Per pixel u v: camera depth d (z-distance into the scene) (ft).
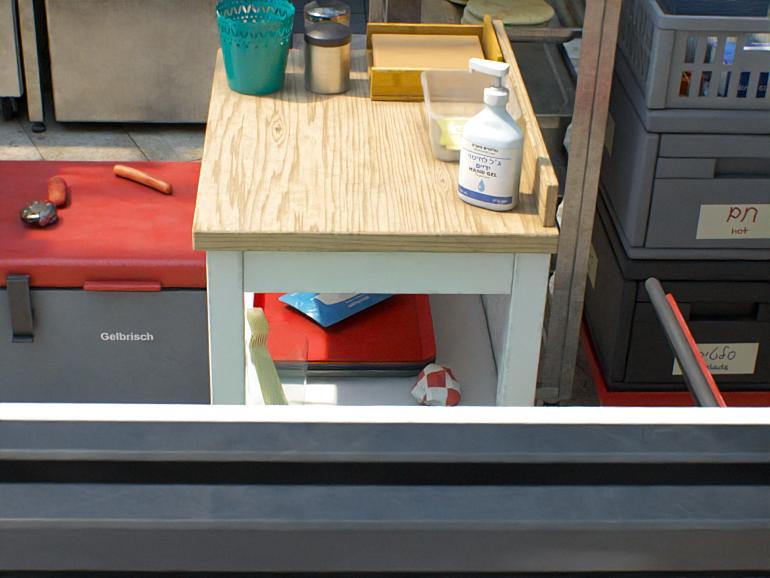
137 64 12.785
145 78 12.860
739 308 8.704
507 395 6.108
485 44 7.080
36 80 12.865
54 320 8.492
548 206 5.633
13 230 8.576
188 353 8.672
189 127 13.371
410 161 6.159
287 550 1.036
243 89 6.701
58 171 9.284
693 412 1.163
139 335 8.582
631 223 8.311
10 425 1.112
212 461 1.092
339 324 6.940
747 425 1.150
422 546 1.039
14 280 8.251
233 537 1.027
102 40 12.648
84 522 1.019
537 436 1.127
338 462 1.098
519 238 5.646
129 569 1.039
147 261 8.330
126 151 12.872
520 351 5.991
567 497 1.062
